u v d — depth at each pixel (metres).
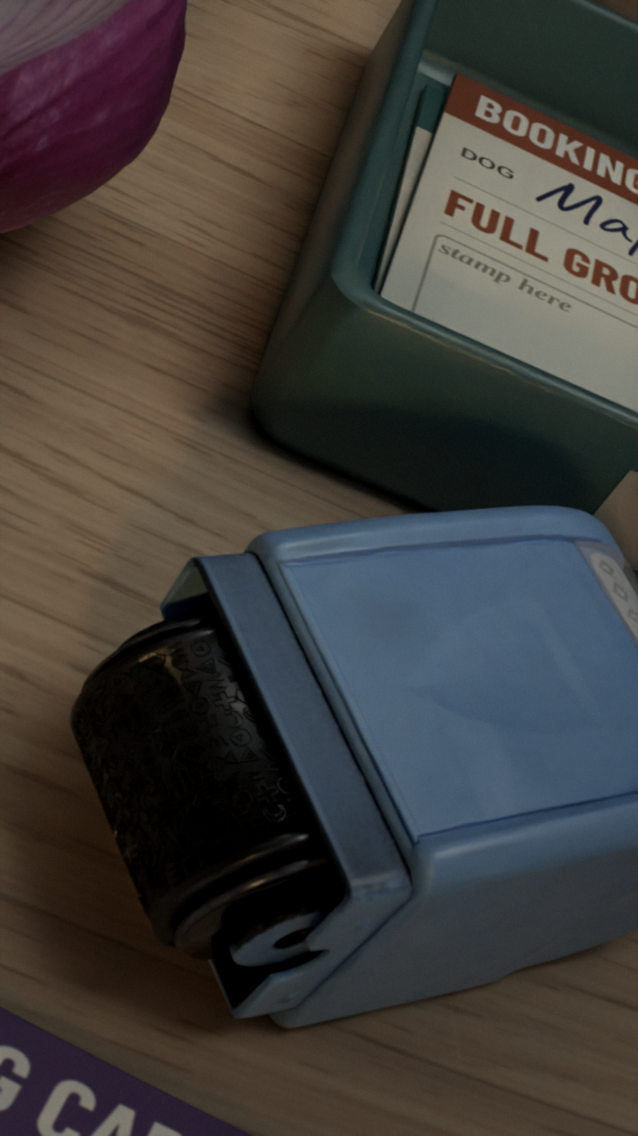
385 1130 0.209
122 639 0.252
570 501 0.283
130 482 0.274
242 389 0.298
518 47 0.376
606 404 0.273
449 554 0.227
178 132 0.344
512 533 0.232
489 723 0.208
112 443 0.279
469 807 0.199
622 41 0.371
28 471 0.268
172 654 0.209
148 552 0.265
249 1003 0.204
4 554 0.255
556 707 0.214
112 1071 0.200
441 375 0.274
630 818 0.203
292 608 0.213
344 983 0.205
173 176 0.333
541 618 0.224
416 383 0.276
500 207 0.346
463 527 0.228
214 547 0.271
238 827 0.196
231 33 0.376
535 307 0.326
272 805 0.197
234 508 0.278
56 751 0.234
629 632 0.232
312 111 0.365
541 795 0.203
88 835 0.226
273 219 0.335
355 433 0.284
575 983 0.235
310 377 0.280
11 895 0.215
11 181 0.256
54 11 0.262
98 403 0.284
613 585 0.238
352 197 0.290
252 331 0.310
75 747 0.235
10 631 0.246
